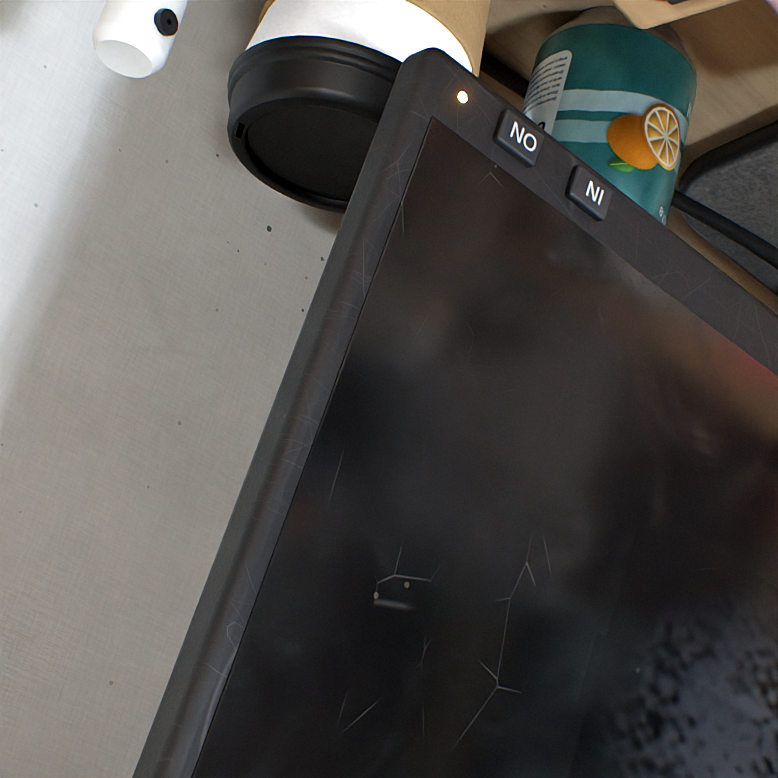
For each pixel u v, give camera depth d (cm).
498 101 36.4
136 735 43.9
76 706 42.8
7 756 41.3
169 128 47.7
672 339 39.3
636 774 37.1
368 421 33.2
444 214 35.0
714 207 55.4
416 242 34.4
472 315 35.3
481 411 35.2
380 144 35.0
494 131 36.2
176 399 46.4
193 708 30.2
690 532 39.0
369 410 33.2
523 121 36.6
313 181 42.9
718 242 57.4
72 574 43.3
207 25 49.3
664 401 38.9
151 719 44.3
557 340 36.8
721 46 49.6
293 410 32.4
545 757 35.4
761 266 58.1
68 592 43.1
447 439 34.5
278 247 49.9
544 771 35.4
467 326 35.1
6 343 43.0
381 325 33.6
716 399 40.1
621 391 38.0
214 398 47.4
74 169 45.3
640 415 38.3
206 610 31.2
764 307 41.7
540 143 36.8
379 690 32.7
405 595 33.4
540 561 35.9
